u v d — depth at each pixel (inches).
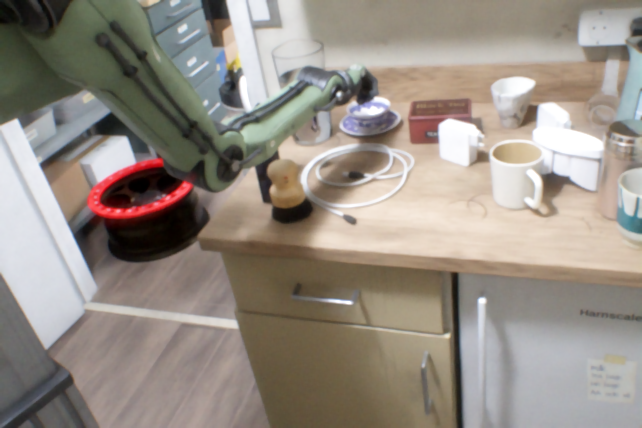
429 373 42.89
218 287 90.63
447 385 43.06
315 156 47.97
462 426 46.98
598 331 37.15
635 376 38.32
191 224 101.49
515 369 41.16
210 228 41.11
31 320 80.77
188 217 100.58
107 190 104.82
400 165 44.86
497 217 37.61
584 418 41.91
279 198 39.48
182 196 97.08
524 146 38.43
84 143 115.66
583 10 44.53
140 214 93.82
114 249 101.93
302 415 50.68
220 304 87.23
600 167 37.41
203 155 29.04
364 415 48.08
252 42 55.30
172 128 26.57
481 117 49.79
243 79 85.66
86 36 20.67
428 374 42.98
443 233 36.97
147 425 70.54
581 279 33.18
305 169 45.93
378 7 50.53
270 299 43.40
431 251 35.63
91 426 28.33
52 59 21.71
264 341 46.43
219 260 96.47
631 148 32.74
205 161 29.40
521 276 34.28
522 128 47.16
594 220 36.00
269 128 34.16
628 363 37.88
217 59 142.71
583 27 45.13
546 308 37.32
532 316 38.03
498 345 40.34
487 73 50.52
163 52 25.22
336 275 40.04
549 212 37.30
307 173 45.41
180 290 91.29
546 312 37.51
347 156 47.23
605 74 47.71
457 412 47.03
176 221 98.78
